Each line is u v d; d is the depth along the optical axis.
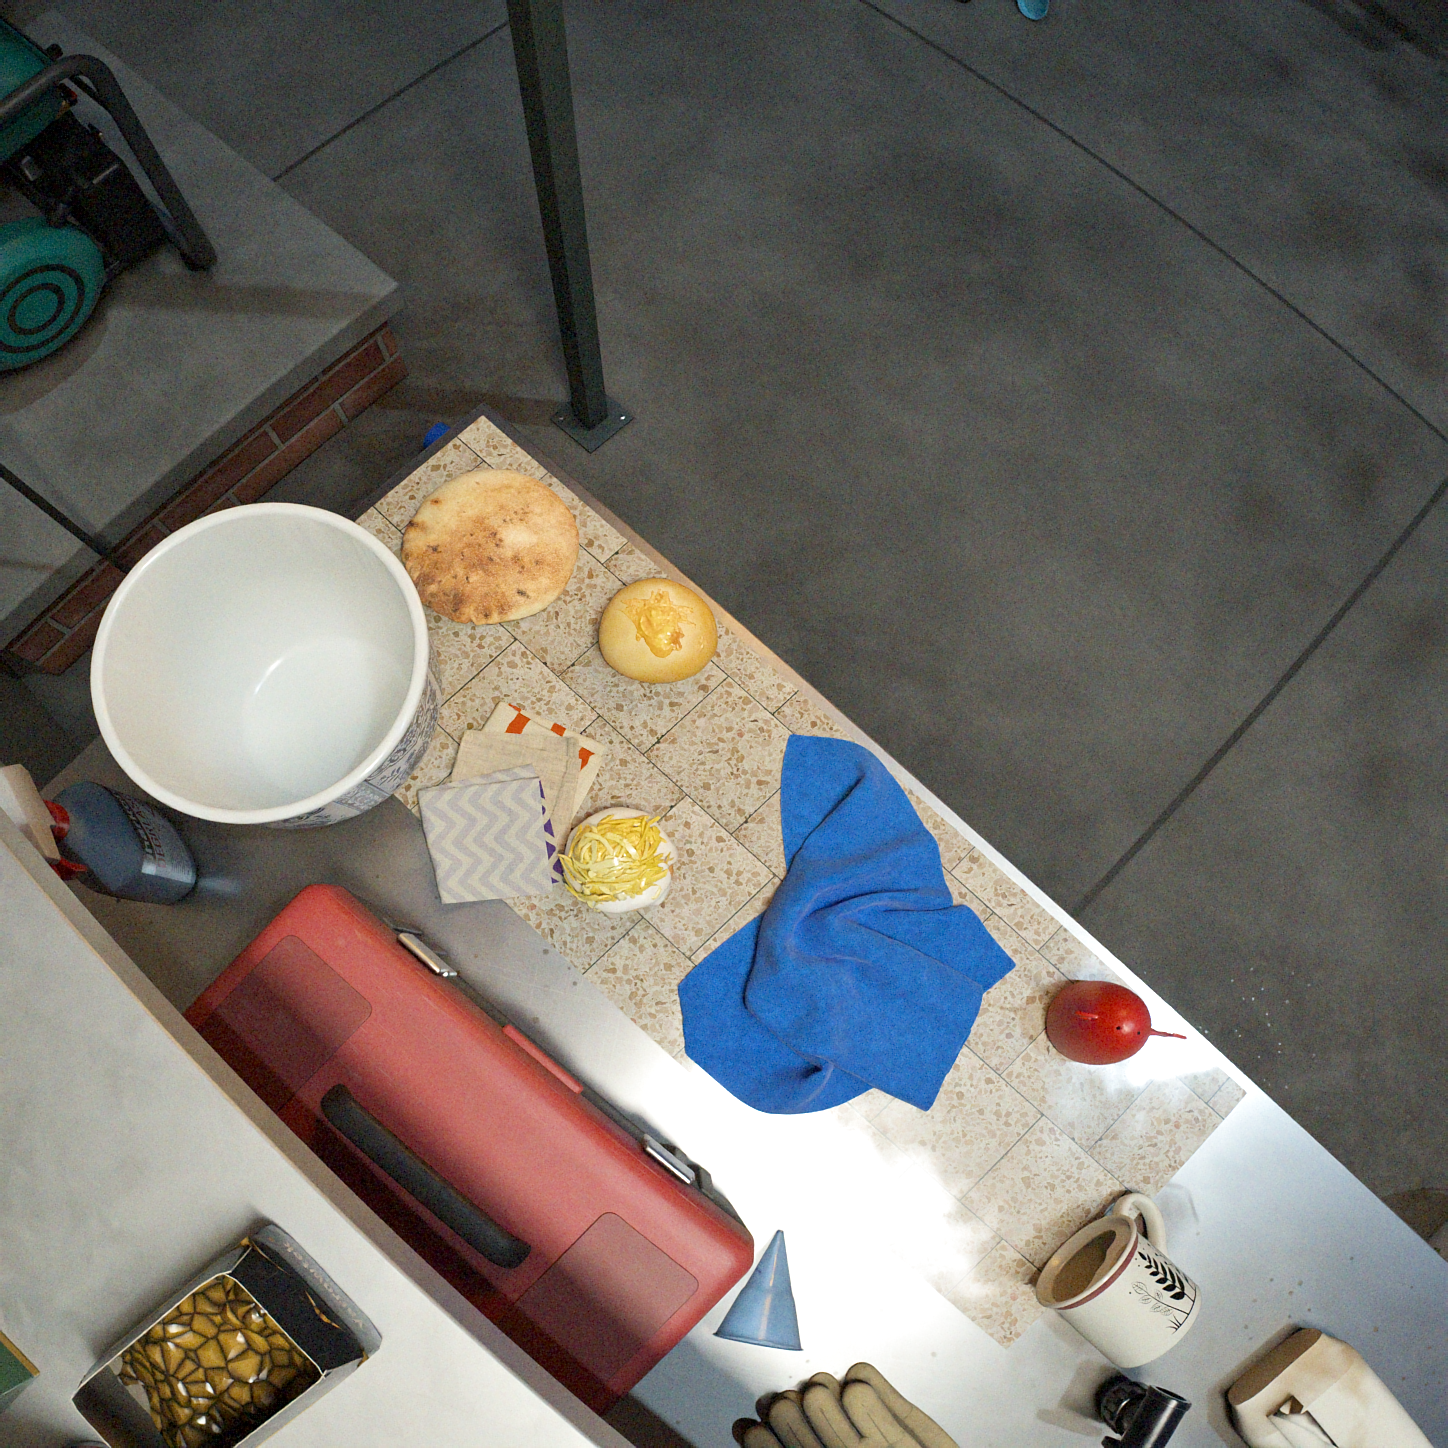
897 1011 0.947
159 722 0.875
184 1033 0.496
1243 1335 0.902
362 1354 0.427
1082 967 0.970
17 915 0.489
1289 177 2.210
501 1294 0.735
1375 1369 0.894
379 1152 0.736
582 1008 0.953
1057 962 0.971
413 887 0.971
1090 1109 0.944
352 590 0.947
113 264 1.687
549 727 1.000
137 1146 0.469
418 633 0.808
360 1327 0.441
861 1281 0.909
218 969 0.950
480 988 0.954
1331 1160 0.938
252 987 0.774
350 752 0.982
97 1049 0.477
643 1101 0.938
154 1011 0.487
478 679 1.011
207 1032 0.766
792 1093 0.921
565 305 1.640
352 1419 0.446
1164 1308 0.823
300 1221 0.465
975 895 0.982
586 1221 0.748
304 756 0.980
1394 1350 0.898
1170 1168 0.934
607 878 0.913
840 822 0.976
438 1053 0.770
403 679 0.995
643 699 1.011
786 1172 0.928
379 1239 0.472
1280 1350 0.890
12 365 1.545
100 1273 0.455
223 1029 0.766
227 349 1.715
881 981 0.940
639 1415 0.879
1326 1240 0.921
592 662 1.017
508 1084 0.767
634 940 0.966
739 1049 0.946
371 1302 0.458
